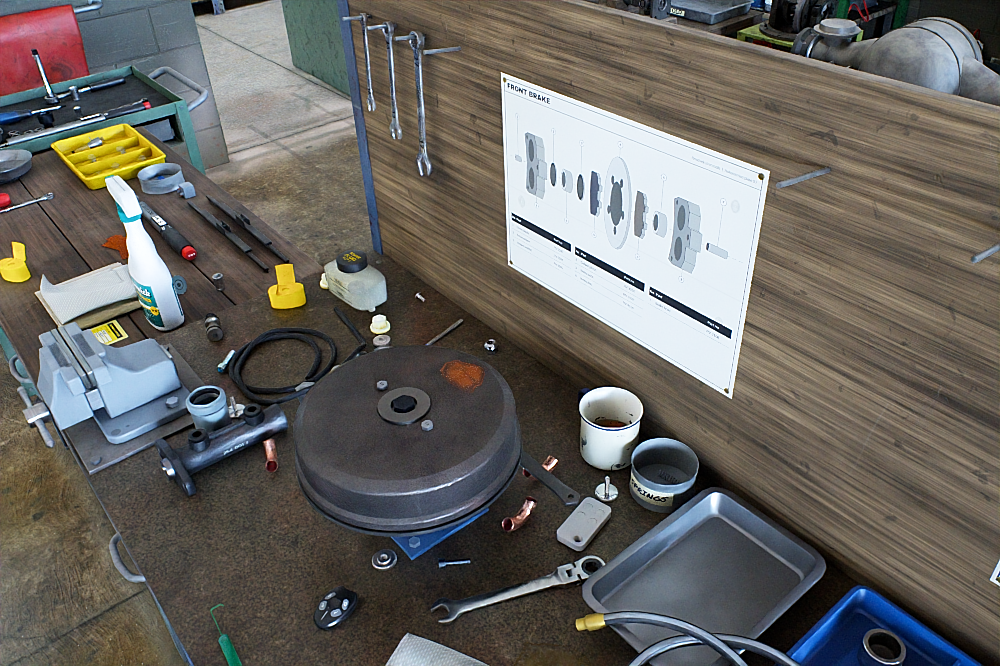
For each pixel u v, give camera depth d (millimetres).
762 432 968
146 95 2523
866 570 926
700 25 2899
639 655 833
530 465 998
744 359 943
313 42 4968
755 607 921
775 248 845
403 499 880
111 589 2068
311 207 3731
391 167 1425
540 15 980
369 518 900
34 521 2262
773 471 980
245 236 1755
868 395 827
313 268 1637
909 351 770
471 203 1268
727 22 2915
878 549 899
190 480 1070
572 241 1106
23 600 2051
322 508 928
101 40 3550
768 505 1011
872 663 840
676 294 988
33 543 2199
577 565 969
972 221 676
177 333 1403
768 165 811
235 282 1606
